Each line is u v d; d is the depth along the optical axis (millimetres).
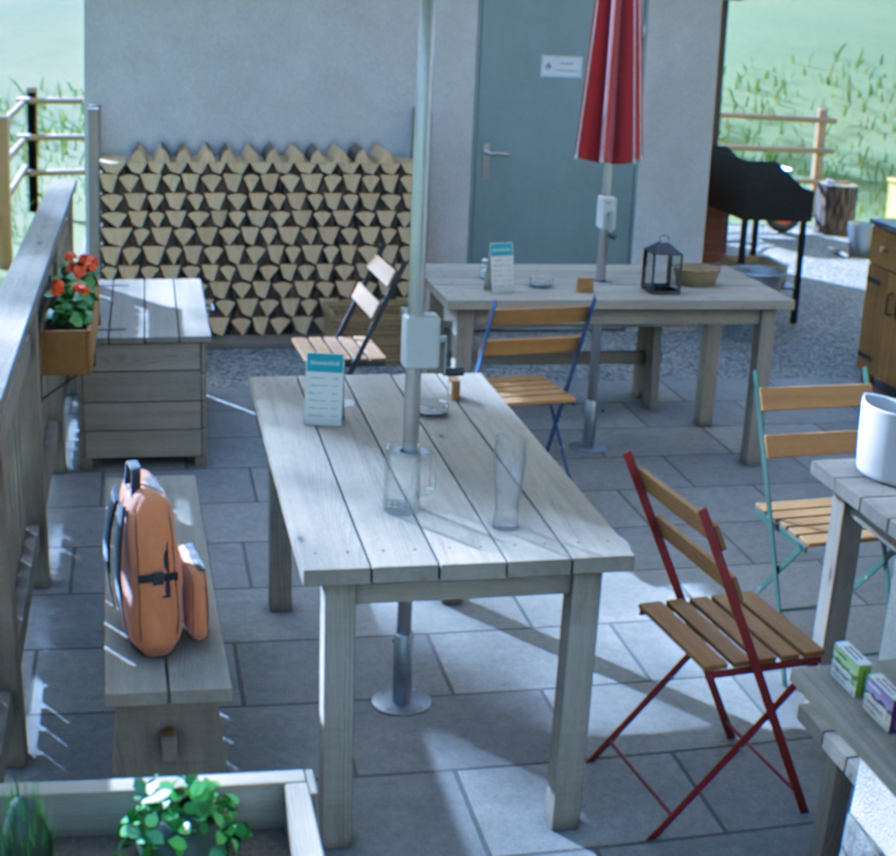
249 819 2088
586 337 8138
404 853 3209
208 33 7335
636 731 3799
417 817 3358
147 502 3035
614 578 4807
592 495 5593
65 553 4809
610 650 4274
